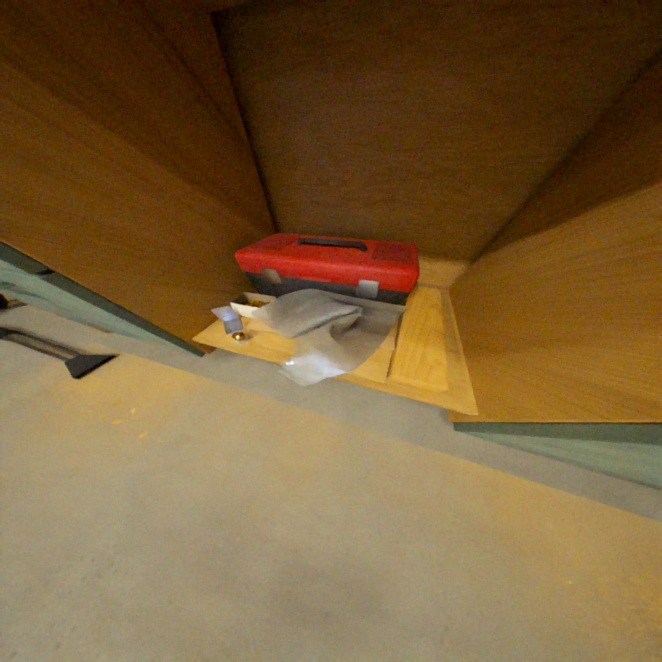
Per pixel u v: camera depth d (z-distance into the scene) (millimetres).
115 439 367
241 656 203
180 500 299
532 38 214
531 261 263
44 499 300
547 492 307
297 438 369
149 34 202
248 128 360
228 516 285
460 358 338
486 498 302
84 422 392
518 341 238
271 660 201
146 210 247
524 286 260
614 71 217
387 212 422
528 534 272
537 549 261
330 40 252
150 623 217
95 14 169
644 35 197
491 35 219
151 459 342
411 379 269
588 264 187
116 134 203
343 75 274
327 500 299
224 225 364
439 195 368
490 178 326
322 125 327
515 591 235
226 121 304
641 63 209
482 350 300
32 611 223
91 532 272
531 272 256
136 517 284
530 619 220
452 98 265
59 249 193
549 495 305
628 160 184
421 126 296
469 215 383
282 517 284
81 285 220
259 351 351
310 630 214
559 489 310
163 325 318
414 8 218
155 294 291
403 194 383
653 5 184
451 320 426
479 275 393
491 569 248
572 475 325
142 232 251
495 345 276
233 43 277
